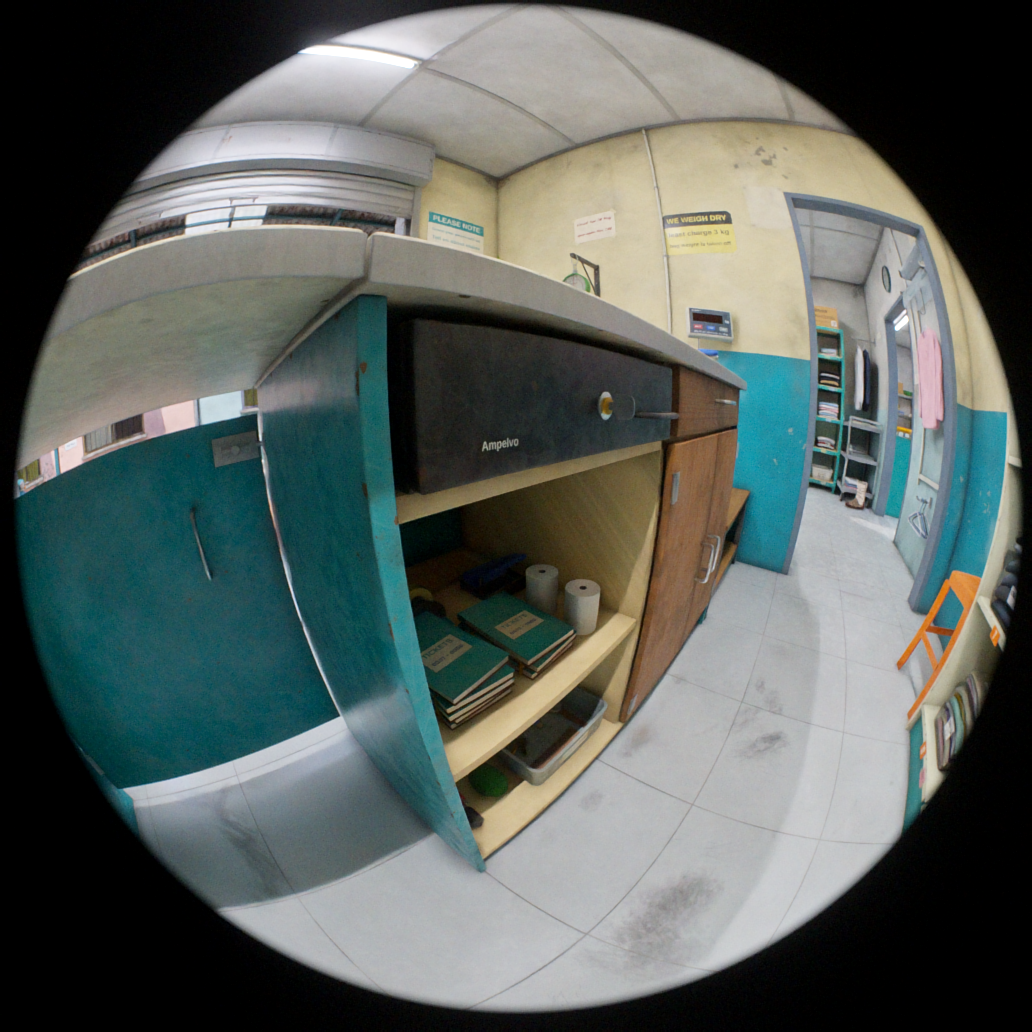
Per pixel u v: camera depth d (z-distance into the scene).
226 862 0.224
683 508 0.605
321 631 0.457
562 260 1.933
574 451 0.310
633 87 0.732
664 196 1.334
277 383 0.333
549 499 0.703
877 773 0.332
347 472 0.196
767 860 0.299
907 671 0.600
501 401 0.235
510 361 0.233
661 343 0.365
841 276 2.194
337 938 0.165
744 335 1.367
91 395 0.110
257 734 0.539
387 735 0.357
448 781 0.280
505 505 0.796
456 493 0.251
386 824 0.509
